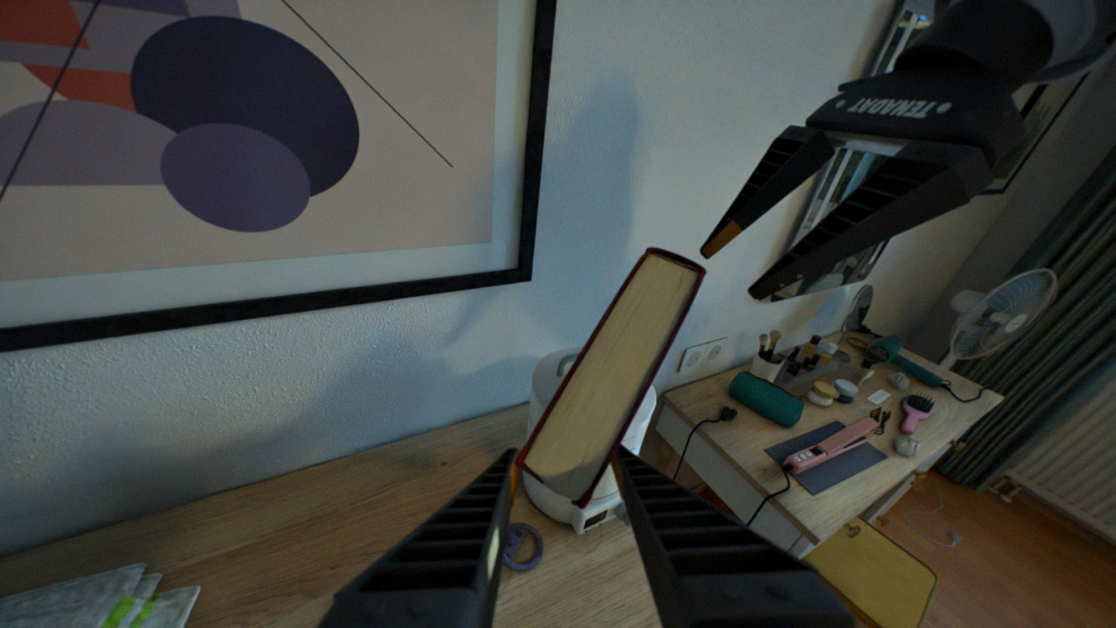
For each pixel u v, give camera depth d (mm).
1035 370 1573
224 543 518
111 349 438
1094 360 1444
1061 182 1598
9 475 453
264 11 351
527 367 781
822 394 1079
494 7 432
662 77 592
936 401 1173
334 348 564
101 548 498
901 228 212
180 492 565
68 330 394
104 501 520
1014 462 1772
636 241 745
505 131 508
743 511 906
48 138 329
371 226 489
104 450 488
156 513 542
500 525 138
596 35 514
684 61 596
